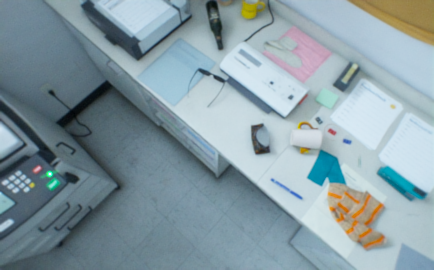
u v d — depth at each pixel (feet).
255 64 3.512
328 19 3.614
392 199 3.122
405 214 3.062
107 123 6.582
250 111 3.510
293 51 3.866
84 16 4.047
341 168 3.249
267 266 5.491
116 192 5.981
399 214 3.060
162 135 6.496
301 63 3.780
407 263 2.879
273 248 5.620
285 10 3.944
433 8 2.733
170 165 6.227
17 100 4.595
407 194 3.113
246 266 5.485
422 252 2.927
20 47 4.485
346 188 3.081
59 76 5.429
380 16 3.020
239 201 5.958
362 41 3.487
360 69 3.767
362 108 3.547
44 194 2.933
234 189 6.052
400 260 2.885
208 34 3.953
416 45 3.059
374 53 3.491
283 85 3.404
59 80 5.496
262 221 5.814
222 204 5.928
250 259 5.535
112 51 3.813
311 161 3.276
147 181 6.083
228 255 5.556
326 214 3.048
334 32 3.705
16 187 2.892
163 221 5.776
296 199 3.106
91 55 5.359
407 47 3.133
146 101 5.026
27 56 4.649
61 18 4.598
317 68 3.767
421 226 3.020
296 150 3.324
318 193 3.136
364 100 3.592
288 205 3.080
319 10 3.607
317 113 3.516
